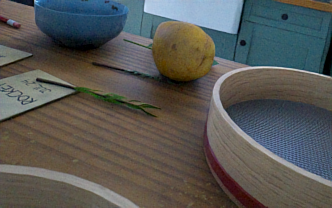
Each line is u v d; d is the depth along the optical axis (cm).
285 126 31.0
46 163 22.1
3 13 53.7
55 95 30.4
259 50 181.0
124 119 29.0
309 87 36.7
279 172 19.2
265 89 36.2
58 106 29.2
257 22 179.2
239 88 33.9
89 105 30.3
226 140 22.7
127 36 53.1
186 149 26.3
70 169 21.9
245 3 180.2
